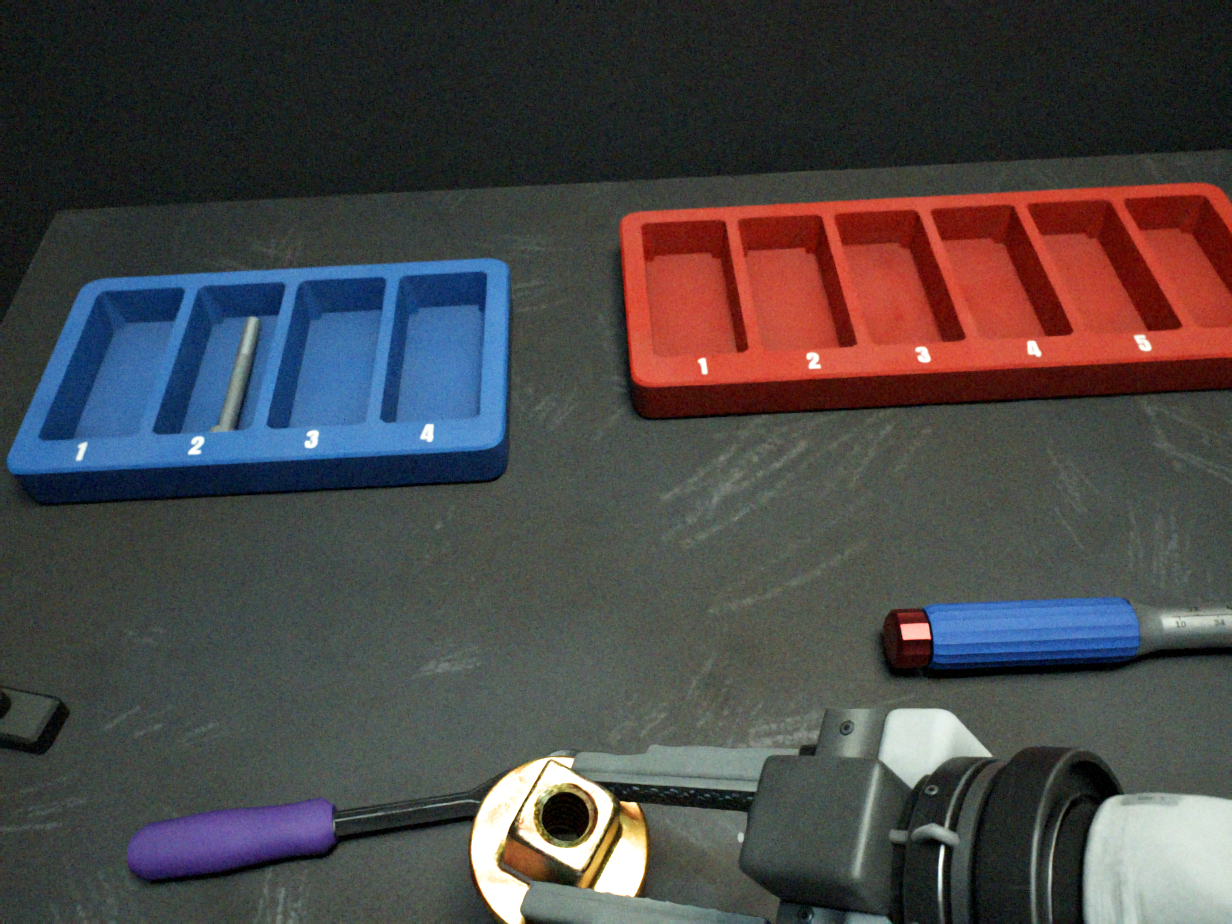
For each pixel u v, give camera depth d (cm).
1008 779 24.2
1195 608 48.8
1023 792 23.7
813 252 69.1
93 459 56.0
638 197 74.7
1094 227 68.7
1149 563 53.3
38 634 52.7
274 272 65.7
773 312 65.5
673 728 48.3
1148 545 54.0
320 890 44.1
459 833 45.4
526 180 78.1
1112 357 58.5
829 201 73.7
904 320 64.7
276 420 58.8
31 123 72.9
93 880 44.6
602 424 60.7
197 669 51.1
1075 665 49.7
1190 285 65.9
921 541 54.6
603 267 69.8
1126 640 47.7
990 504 56.0
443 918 43.2
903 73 72.8
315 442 56.2
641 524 55.9
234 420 59.6
